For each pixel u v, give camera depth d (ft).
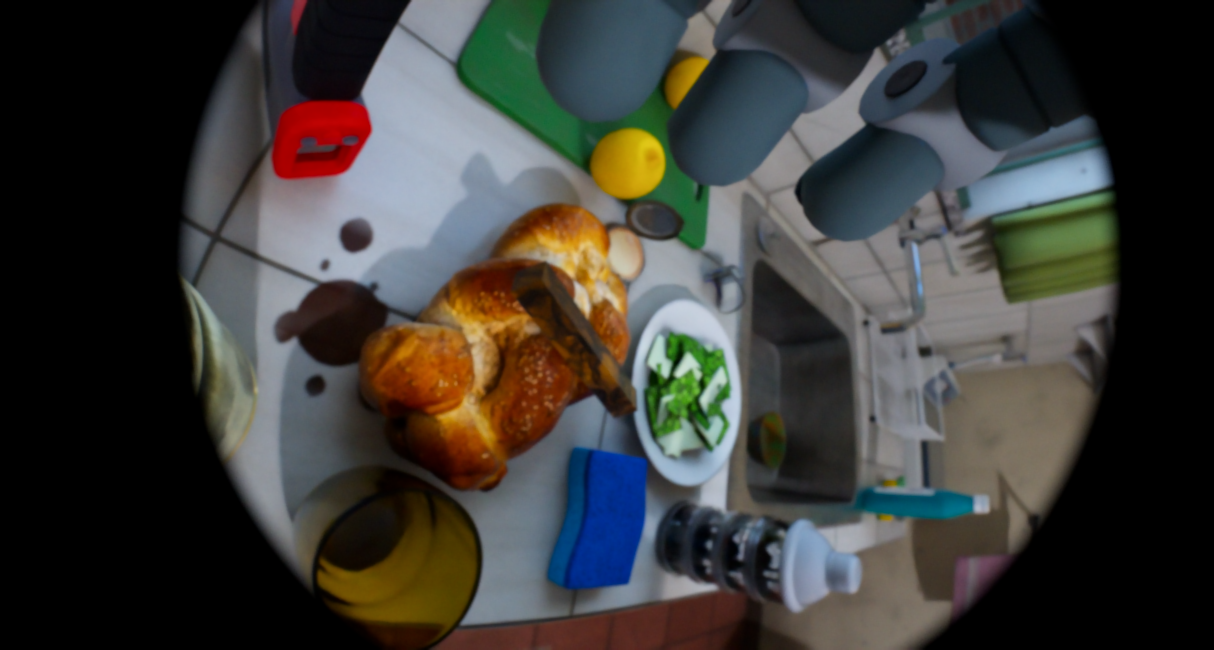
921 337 4.154
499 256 0.912
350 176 0.798
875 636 4.426
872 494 2.672
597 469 1.009
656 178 1.186
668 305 1.390
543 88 1.209
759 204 2.278
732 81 0.266
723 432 1.481
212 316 0.328
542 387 0.780
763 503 1.731
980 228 2.394
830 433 2.906
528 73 1.176
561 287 0.768
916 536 4.734
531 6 1.237
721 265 1.851
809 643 4.890
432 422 0.697
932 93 0.241
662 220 1.341
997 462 4.490
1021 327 3.601
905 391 4.202
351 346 0.741
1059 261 2.084
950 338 4.077
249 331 0.617
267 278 0.655
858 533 2.536
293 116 0.546
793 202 2.473
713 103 0.274
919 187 0.279
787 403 3.202
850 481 2.678
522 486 0.943
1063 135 2.018
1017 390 4.669
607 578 0.954
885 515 2.839
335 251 0.753
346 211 0.782
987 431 4.721
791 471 2.952
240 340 0.603
